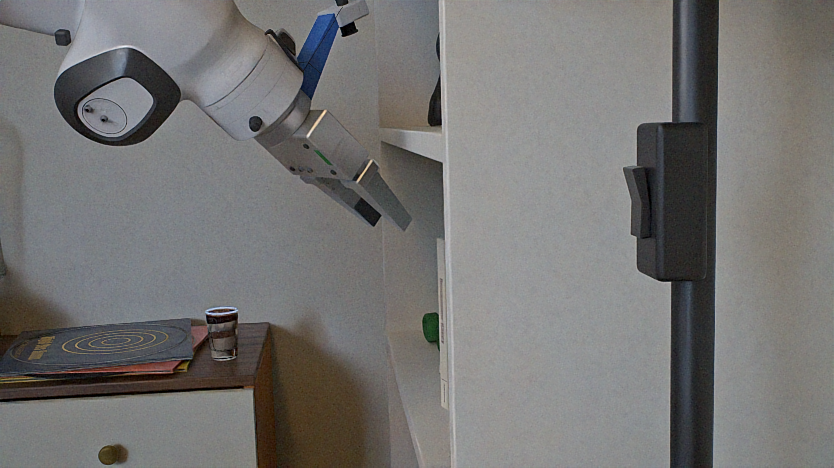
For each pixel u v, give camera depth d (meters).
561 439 0.625
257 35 0.784
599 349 0.619
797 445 0.642
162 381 1.469
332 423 1.926
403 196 1.377
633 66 0.597
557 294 0.611
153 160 1.823
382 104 1.357
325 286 1.888
